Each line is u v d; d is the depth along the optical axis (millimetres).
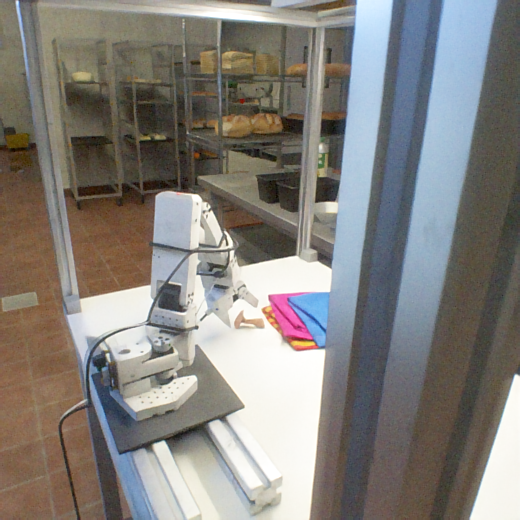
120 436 511
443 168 67
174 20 5050
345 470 107
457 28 60
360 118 80
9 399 1925
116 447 502
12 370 2115
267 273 1059
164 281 579
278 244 2187
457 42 61
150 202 4995
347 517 115
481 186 64
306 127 1036
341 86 3122
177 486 457
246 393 654
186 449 554
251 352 751
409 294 77
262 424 597
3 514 1421
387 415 88
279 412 619
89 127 4997
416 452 84
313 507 121
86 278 3092
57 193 797
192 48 5171
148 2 768
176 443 563
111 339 708
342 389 99
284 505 484
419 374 78
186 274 545
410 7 70
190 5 805
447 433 86
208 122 5087
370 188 81
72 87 4771
